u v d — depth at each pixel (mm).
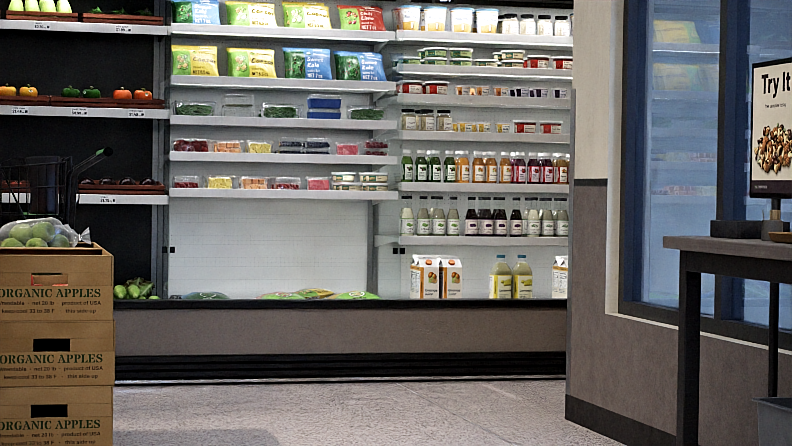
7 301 4245
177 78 7444
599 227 5933
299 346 7265
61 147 7780
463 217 8272
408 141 8193
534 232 7818
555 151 8383
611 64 5858
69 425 4283
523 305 7487
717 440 4931
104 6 7812
